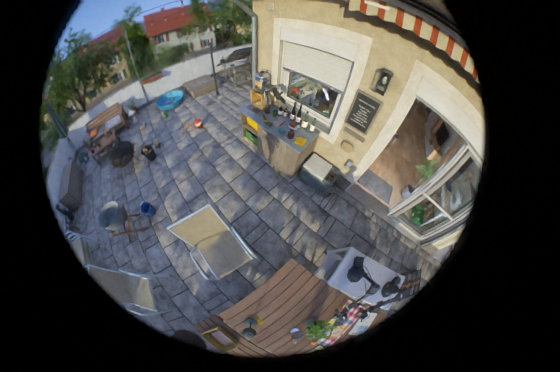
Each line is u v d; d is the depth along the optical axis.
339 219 1.940
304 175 2.364
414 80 0.869
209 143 3.096
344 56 1.363
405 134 3.414
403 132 3.482
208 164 2.709
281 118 2.354
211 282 1.251
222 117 3.742
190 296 1.019
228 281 1.295
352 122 1.668
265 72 2.254
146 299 0.594
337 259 1.331
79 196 1.441
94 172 2.145
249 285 1.272
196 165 2.676
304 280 0.889
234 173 2.596
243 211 2.098
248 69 6.246
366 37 1.058
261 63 2.385
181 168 2.601
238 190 2.359
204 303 0.978
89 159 2.382
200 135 3.263
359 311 0.408
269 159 2.643
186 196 2.202
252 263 1.519
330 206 2.122
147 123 3.564
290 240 1.767
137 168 2.478
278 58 2.072
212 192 2.303
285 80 2.384
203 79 4.921
